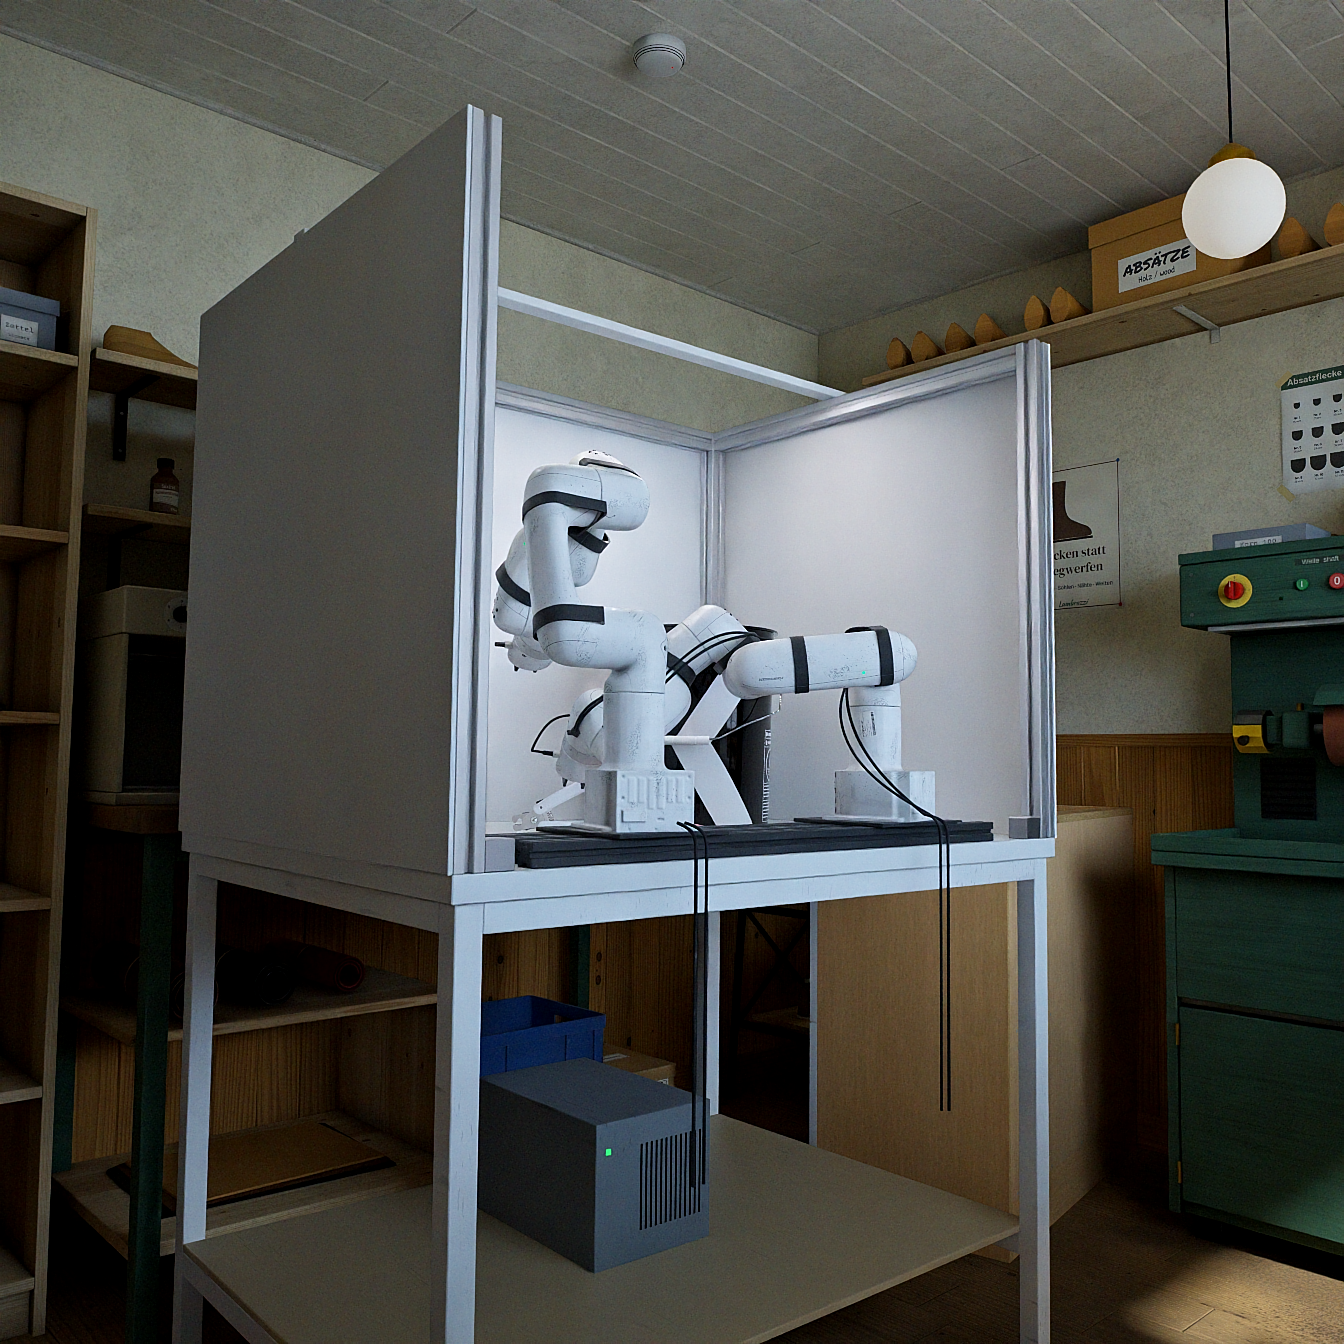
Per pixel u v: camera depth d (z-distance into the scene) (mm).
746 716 2175
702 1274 1770
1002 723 2105
